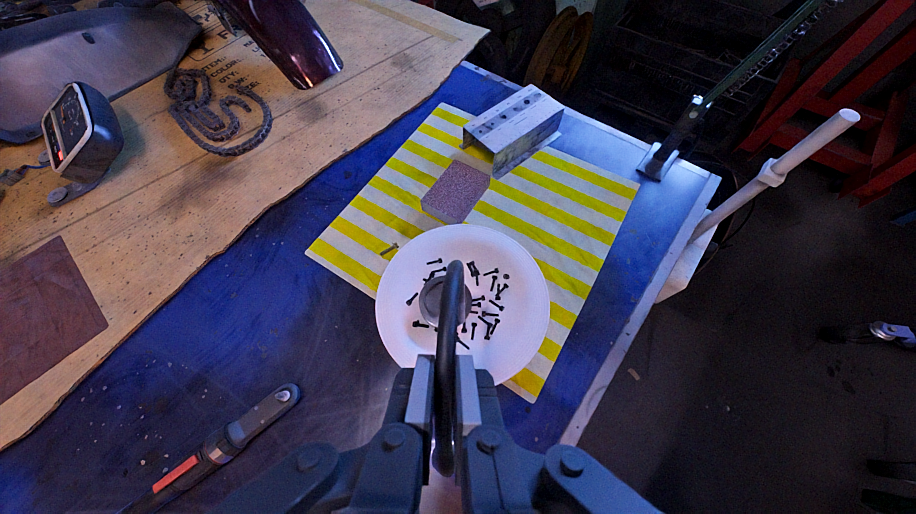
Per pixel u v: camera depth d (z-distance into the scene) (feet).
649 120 4.562
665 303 3.802
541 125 1.692
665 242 1.534
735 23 4.201
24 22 2.405
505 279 1.427
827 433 3.170
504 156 1.672
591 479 0.223
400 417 0.297
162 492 1.080
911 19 4.076
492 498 0.208
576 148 1.814
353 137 1.862
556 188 1.694
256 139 1.824
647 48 3.984
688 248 1.723
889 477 2.815
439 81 2.051
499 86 2.068
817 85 3.456
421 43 2.236
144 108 2.042
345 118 1.934
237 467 1.193
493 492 0.212
